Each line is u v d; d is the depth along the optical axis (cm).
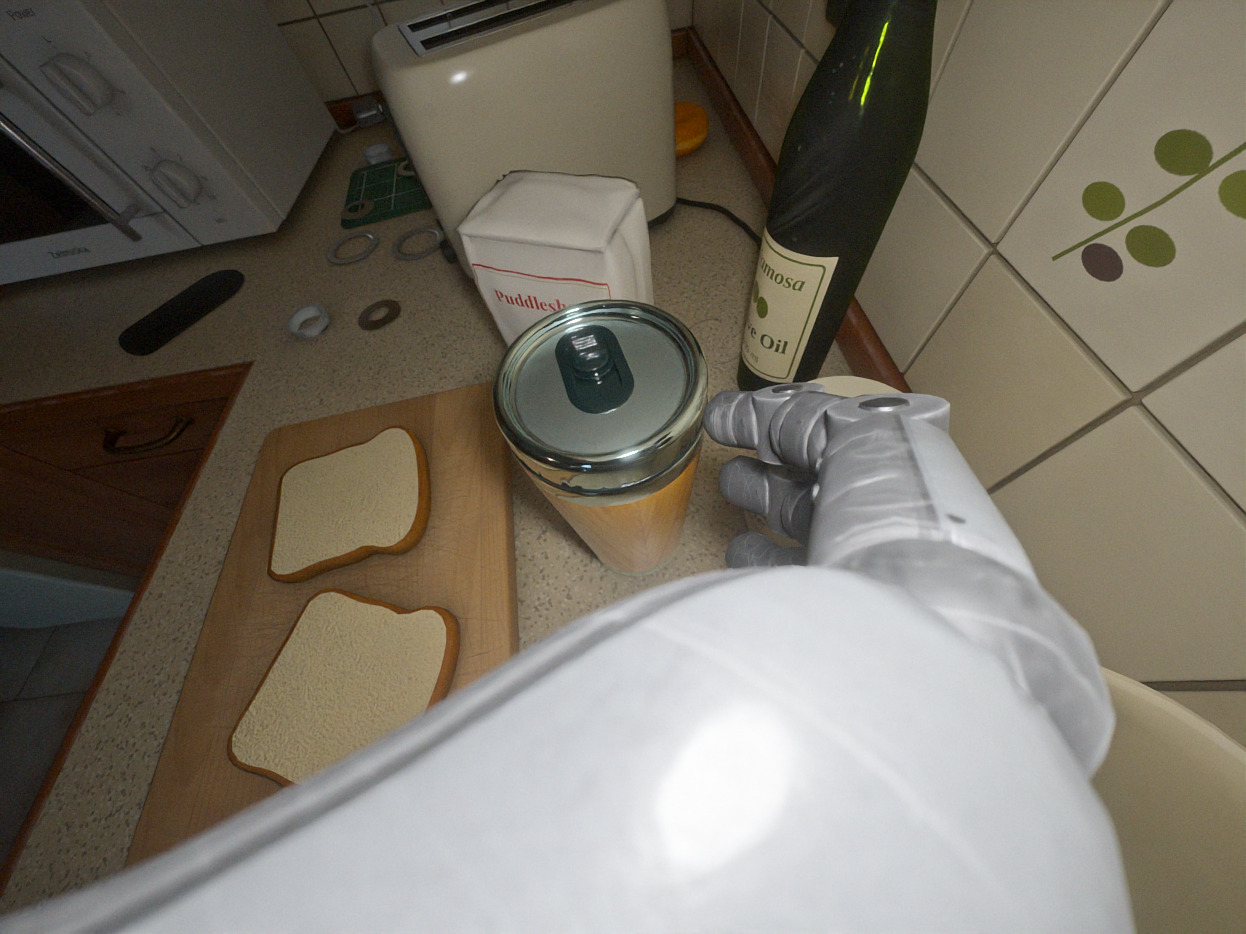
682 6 67.7
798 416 7.9
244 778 23.6
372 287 49.8
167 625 31.2
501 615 26.4
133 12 42.2
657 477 14.9
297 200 63.8
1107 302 16.6
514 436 14.1
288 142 60.9
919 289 26.7
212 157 48.7
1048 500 20.3
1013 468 21.9
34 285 60.7
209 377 45.8
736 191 50.3
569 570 29.5
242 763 22.8
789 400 8.5
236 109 52.8
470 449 33.2
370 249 53.6
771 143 45.7
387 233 55.6
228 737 23.6
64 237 54.4
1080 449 18.5
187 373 46.0
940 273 24.8
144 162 48.4
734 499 11.6
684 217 49.0
